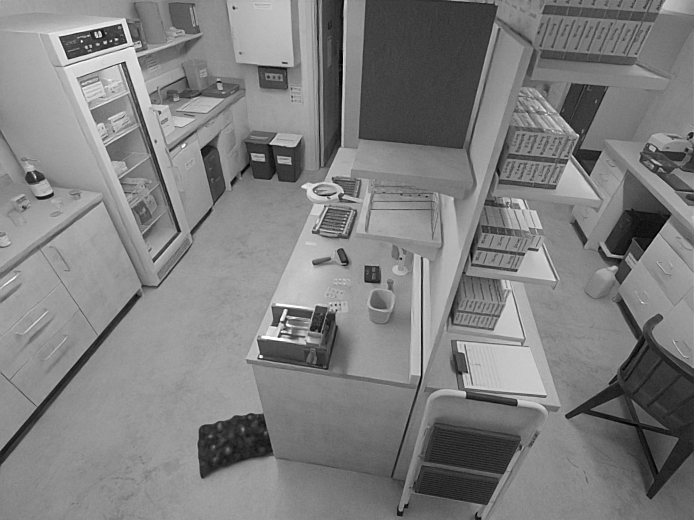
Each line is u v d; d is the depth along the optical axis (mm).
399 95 902
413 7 783
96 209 2227
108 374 2291
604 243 3425
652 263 2589
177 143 3011
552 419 2196
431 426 1492
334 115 4867
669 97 3460
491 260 932
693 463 2031
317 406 1521
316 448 1799
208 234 3462
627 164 2954
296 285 1679
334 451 1791
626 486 1925
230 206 3857
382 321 1504
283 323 1391
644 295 2625
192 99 3632
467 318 1079
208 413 2129
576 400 2300
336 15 4230
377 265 1815
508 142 767
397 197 1392
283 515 1759
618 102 3745
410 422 1496
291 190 4175
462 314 1071
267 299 2850
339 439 1695
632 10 634
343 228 2041
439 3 772
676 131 3319
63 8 2464
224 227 3561
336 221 2091
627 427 2177
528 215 1060
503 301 1028
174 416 2106
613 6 634
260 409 2162
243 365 2387
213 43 3798
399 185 1345
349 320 1532
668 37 3346
